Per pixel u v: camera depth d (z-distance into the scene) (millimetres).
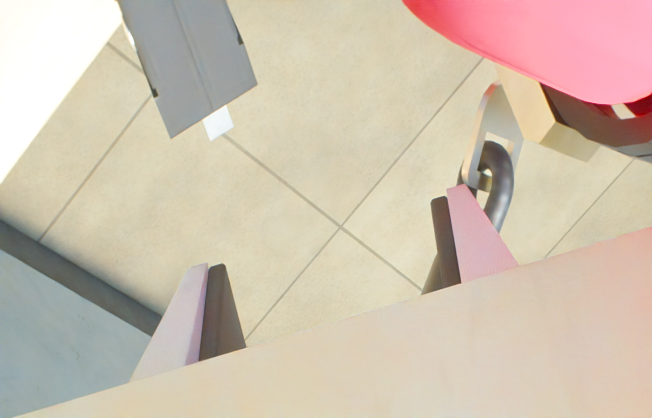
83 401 87
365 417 78
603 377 75
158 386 86
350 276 1656
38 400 1205
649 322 77
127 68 1342
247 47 1388
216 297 150
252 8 1362
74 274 1447
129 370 1370
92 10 348
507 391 76
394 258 1670
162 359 137
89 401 87
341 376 82
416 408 77
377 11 1430
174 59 260
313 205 1559
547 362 77
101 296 1469
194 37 259
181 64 261
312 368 83
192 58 261
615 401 73
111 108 1362
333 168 1538
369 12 1427
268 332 1654
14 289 1277
